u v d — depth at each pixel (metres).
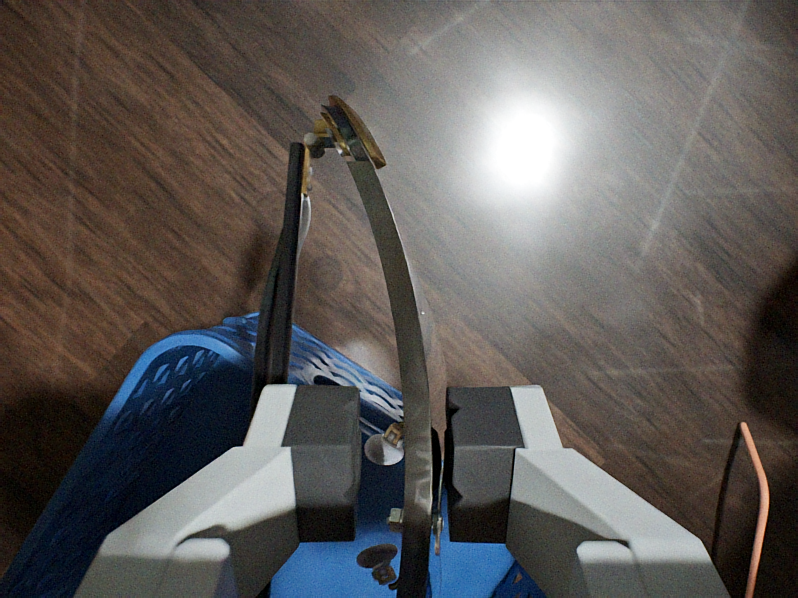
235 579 0.081
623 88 0.308
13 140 0.309
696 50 0.306
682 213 0.315
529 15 0.303
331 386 0.099
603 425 0.328
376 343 0.323
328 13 0.303
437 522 0.086
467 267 0.318
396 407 0.292
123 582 0.064
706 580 0.064
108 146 0.310
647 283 0.319
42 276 0.318
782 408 0.328
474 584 0.332
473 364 0.324
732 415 0.328
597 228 0.316
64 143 0.310
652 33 0.305
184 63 0.305
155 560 0.066
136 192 0.313
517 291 0.320
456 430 0.088
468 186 0.313
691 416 0.328
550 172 0.312
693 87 0.308
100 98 0.307
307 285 0.319
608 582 0.064
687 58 0.306
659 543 0.068
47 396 0.325
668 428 0.329
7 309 0.320
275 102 0.308
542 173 0.312
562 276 0.319
